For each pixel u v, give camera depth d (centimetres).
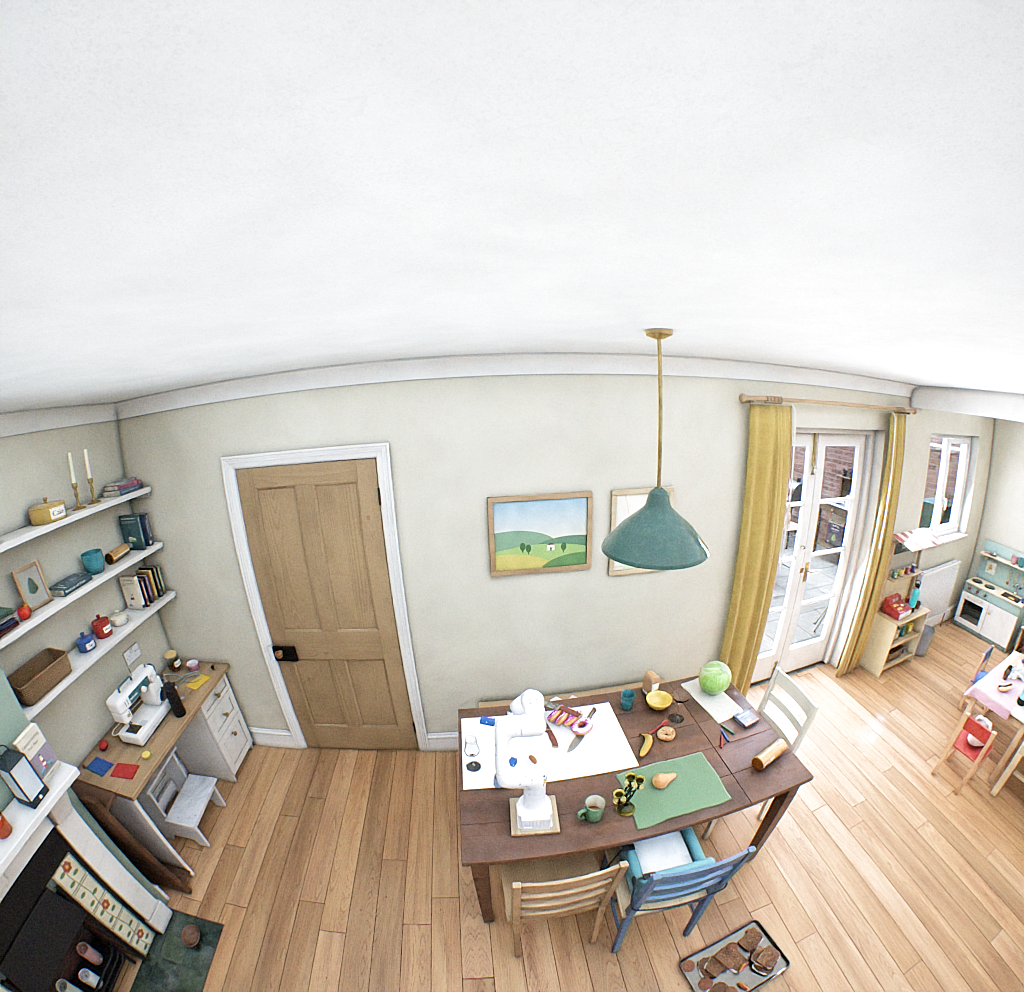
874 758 180.2
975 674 174.0
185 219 28.8
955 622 282.8
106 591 173.8
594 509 226.6
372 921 132.5
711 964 94.8
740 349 157.0
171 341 78.1
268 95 16.2
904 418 224.2
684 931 115.2
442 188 33.6
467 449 213.6
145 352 82.0
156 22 7.3
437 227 43.5
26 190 13.4
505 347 172.0
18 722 77.2
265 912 125.6
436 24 13.0
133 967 67.8
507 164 29.6
